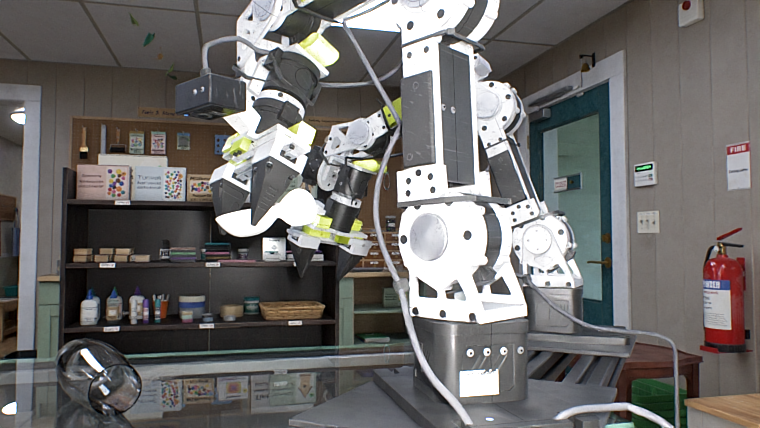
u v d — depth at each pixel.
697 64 2.733
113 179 2.402
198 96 0.598
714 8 2.641
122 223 2.655
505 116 0.921
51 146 4.249
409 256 0.523
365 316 4.736
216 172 0.708
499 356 0.485
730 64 2.552
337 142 1.086
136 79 4.414
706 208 2.671
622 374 2.076
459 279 0.485
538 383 0.588
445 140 0.524
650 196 3.026
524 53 4.064
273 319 2.502
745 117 2.475
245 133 0.648
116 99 4.373
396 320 4.798
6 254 7.412
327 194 2.751
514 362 0.486
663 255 2.930
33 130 4.207
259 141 0.630
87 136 4.288
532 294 0.874
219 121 4.550
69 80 4.299
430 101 0.517
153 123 4.406
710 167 2.651
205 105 0.592
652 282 3.004
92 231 2.623
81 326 2.300
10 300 6.718
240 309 2.611
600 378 0.636
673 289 2.862
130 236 2.661
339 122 4.779
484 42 3.843
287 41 0.770
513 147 0.946
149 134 4.395
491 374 0.481
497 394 0.481
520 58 4.174
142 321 2.395
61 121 4.273
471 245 0.487
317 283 2.861
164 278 2.688
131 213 2.666
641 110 3.101
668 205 2.902
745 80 2.477
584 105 3.604
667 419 2.609
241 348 2.758
